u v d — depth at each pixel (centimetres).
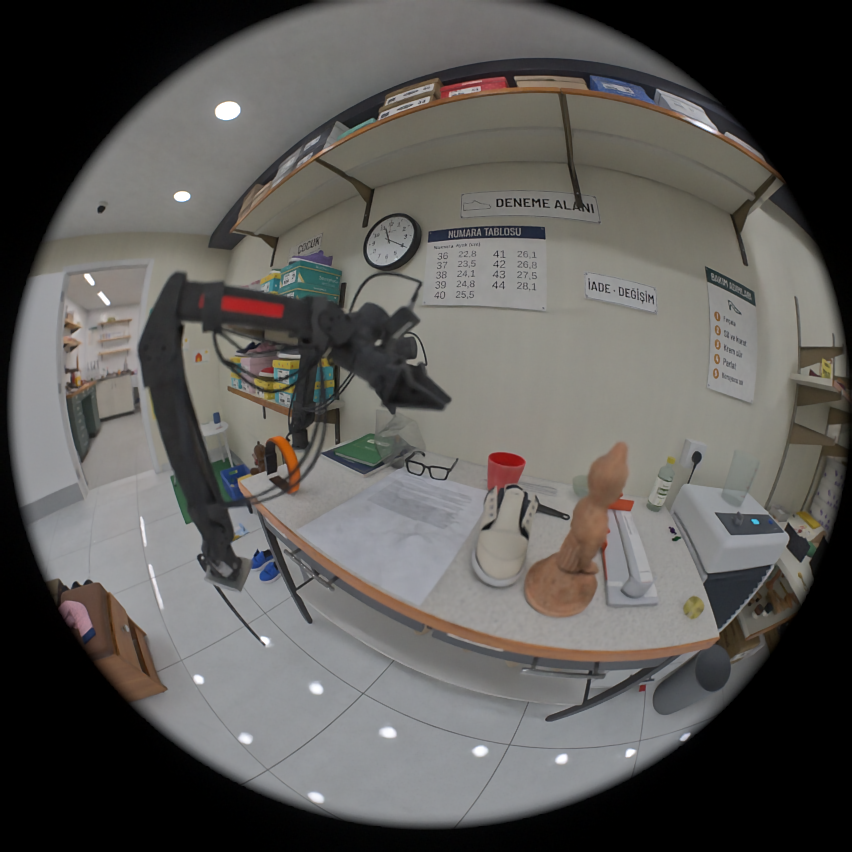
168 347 16.1
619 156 30.9
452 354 84.2
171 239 100.0
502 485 64.4
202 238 133.2
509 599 31.8
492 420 81.6
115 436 150.9
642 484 59.3
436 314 84.2
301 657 54.6
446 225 75.7
